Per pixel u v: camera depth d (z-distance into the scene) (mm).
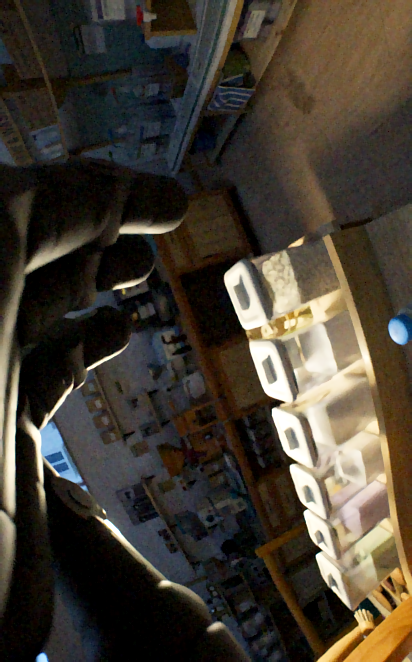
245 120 1871
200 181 3036
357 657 517
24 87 1231
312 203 1686
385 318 453
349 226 511
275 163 1826
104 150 2402
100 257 66
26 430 53
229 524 2974
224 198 2384
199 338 2308
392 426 452
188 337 2328
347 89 1065
